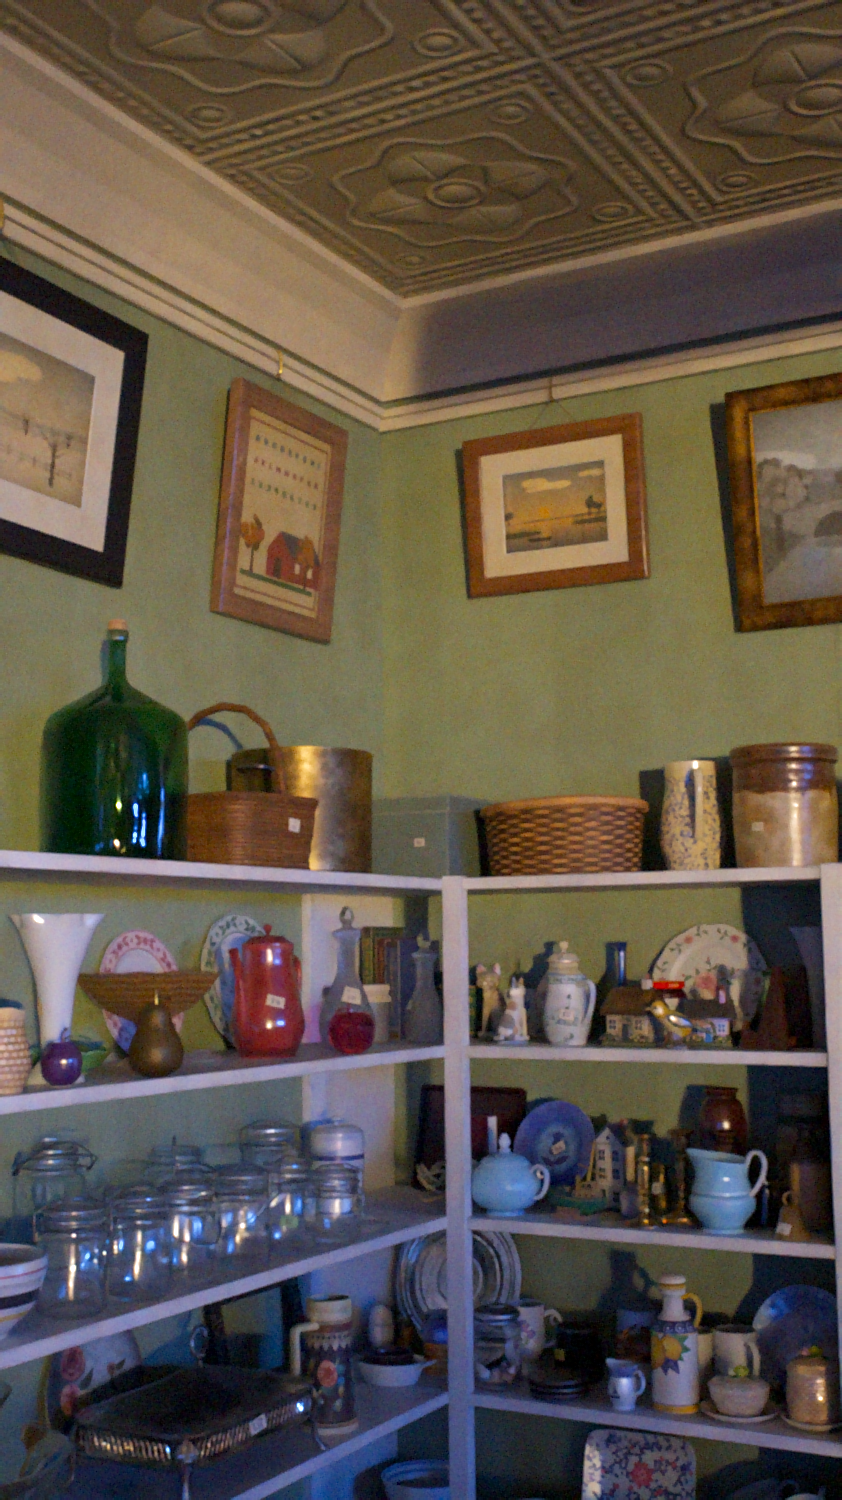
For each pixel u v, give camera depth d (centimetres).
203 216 269.2
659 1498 274.7
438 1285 303.0
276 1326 279.6
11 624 235.1
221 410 283.7
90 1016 244.1
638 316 301.7
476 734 313.9
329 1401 248.1
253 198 273.6
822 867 249.5
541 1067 300.5
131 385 253.5
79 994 242.3
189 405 275.8
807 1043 259.9
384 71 234.5
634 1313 278.0
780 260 286.2
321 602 302.1
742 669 289.3
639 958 293.3
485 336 315.8
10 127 234.4
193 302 278.8
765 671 287.2
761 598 286.1
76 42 226.1
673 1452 275.8
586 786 301.7
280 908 289.1
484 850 299.0
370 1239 253.2
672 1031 261.1
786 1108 269.2
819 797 262.6
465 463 314.7
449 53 230.0
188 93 239.9
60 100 236.1
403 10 219.3
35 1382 229.1
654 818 294.6
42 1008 208.4
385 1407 261.9
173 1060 213.9
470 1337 271.4
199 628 274.0
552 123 249.8
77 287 252.7
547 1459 292.5
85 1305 208.1
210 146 255.8
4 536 231.0
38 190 243.2
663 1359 257.3
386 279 307.3
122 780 254.1
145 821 245.5
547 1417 293.3
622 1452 279.8
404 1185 310.7
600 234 288.9
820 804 262.4
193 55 229.7
